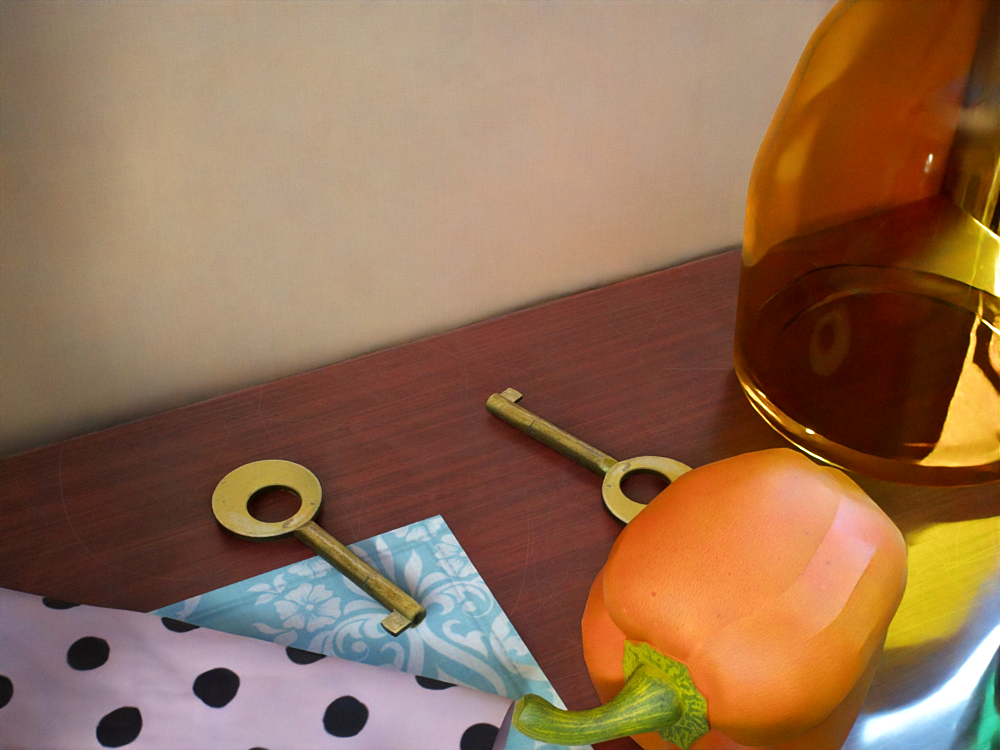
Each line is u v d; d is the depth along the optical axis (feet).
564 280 1.760
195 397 1.601
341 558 1.322
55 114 1.322
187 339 1.547
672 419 1.525
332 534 1.381
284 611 1.298
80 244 1.416
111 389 1.541
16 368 1.469
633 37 1.581
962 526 1.403
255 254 1.521
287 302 1.580
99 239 1.423
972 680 1.251
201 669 1.207
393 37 1.439
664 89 1.648
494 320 1.662
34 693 1.188
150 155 1.393
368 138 1.499
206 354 1.572
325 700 1.182
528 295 1.746
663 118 1.674
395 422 1.514
